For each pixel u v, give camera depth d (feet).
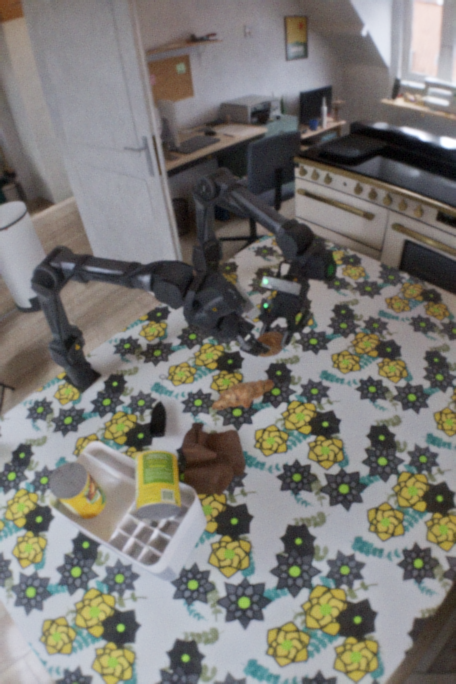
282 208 10.844
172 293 2.345
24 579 2.317
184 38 7.978
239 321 2.886
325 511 2.564
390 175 5.252
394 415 3.041
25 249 7.713
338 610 2.094
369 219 5.579
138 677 1.877
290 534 2.478
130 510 2.200
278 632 2.040
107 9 4.113
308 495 2.660
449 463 2.688
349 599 2.133
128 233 7.573
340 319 3.860
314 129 11.497
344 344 3.624
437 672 2.586
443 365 3.339
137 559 1.979
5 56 9.116
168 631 2.083
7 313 8.621
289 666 1.887
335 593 2.171
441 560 2.209
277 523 2.540
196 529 2.392
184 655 1.974
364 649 1.901
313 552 2.375
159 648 2.008
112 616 2.154
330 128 12.841
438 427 2.914
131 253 8.007
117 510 2.342
